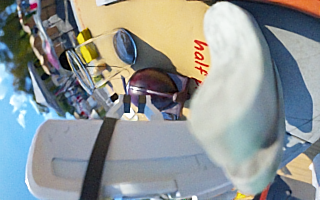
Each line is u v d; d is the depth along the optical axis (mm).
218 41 64
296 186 1263
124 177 74
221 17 57
